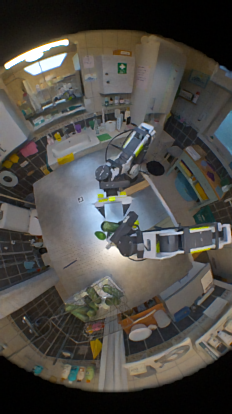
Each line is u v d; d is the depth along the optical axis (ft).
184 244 0.733
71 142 3.235
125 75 1.216
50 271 3.582
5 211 2.435
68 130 2.992
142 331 1.437
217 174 3.027
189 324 0.986
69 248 2.051
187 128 3.215
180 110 2.775
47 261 4.433
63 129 2.630
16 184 3.668
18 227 3.050
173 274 1.822
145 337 1.196
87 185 2.464
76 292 1.755
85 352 0.940
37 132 2.335
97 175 1.216
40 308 2.170
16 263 2.608
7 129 1.169
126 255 0.816
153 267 1.904
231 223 2.915
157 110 2.403
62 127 2.737
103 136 2.963
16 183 3.519
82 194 2.398
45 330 1.502
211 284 1.574
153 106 2.111
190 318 1.155
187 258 1.906
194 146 3.294
